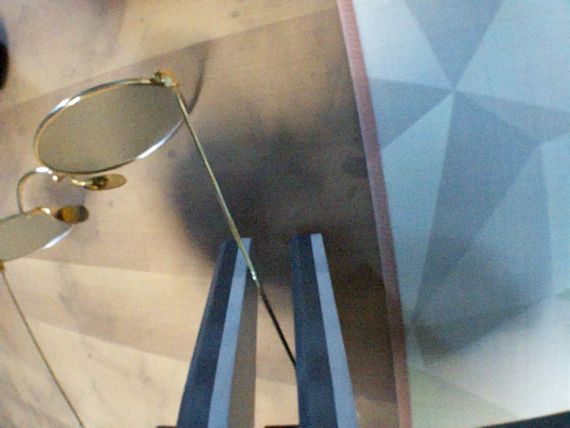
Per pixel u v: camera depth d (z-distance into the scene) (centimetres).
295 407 12.5
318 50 9.4
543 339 8.3
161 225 13.2
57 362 19.4
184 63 11.3
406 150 8.8
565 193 7.5
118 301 15.4
